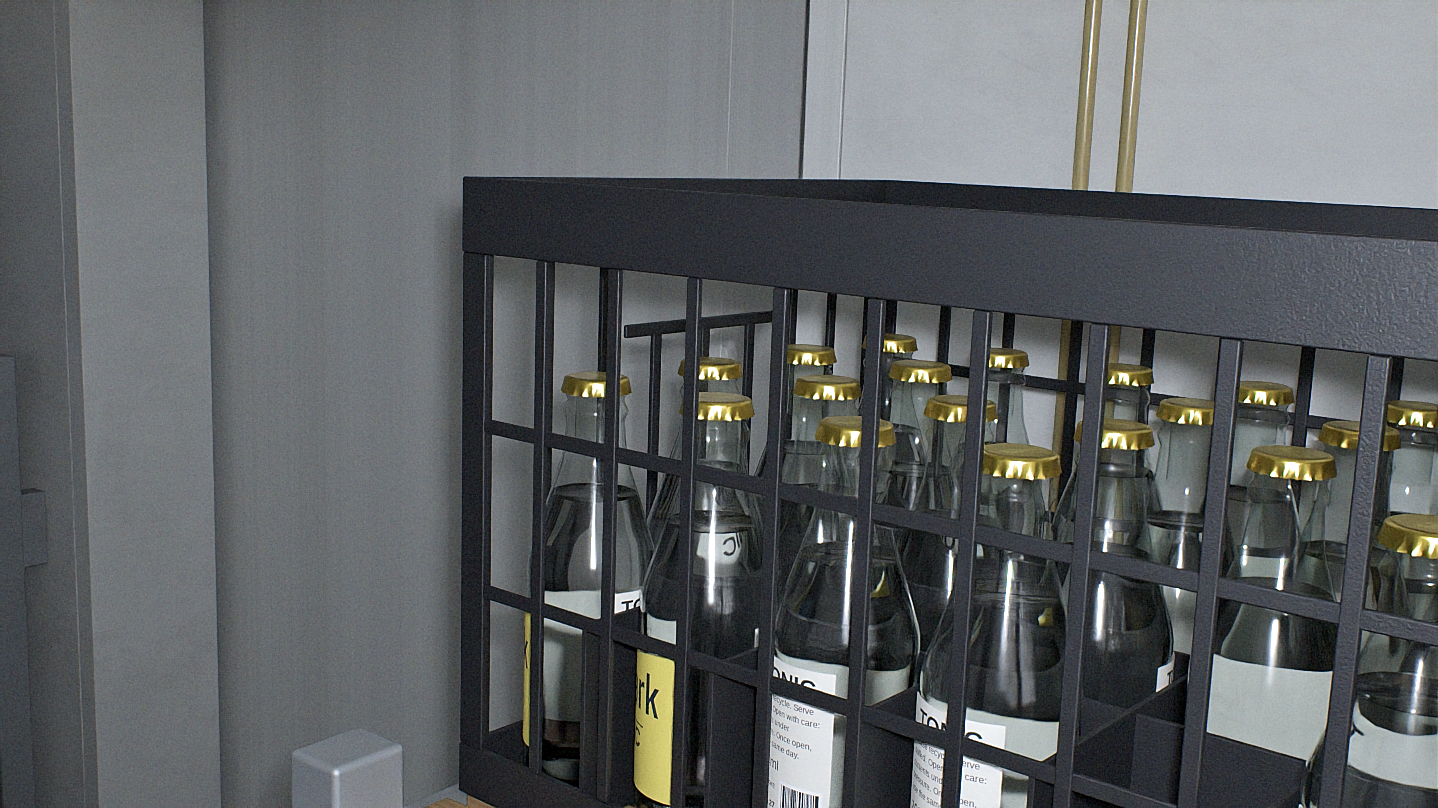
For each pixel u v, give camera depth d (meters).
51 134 1.530
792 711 0.535
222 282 1.661
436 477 1.477
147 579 1.636
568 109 1.314
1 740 1.614
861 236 0.478
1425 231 0.647
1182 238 0.411
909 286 0.469
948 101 0.901
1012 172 0.880
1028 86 0.868
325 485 1.588
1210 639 0.419
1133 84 0.813
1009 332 0.783
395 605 1.539
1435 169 0.740
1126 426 0.548
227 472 1.696
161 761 1.681
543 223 0.571
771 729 0.547
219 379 1.685
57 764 1.673
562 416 1.362
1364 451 0.386
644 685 0.584
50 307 1.570
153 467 1.624
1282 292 0.395
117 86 1.534
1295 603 0.403
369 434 1.534
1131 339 0.847
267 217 1.597
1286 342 0.396
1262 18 0.783
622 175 1.285
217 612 1.741
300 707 1.661
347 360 1.542
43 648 1.663
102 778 1.625
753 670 0.530
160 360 1.614
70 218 1.526
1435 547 0.404
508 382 1.400
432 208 1.437
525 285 1.372
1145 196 0.727
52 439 1.599
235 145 1.617
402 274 1.474
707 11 1.210
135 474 1.608
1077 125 0.836
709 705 0.548
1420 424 0.610
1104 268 0.426
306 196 1.552
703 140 1.227
